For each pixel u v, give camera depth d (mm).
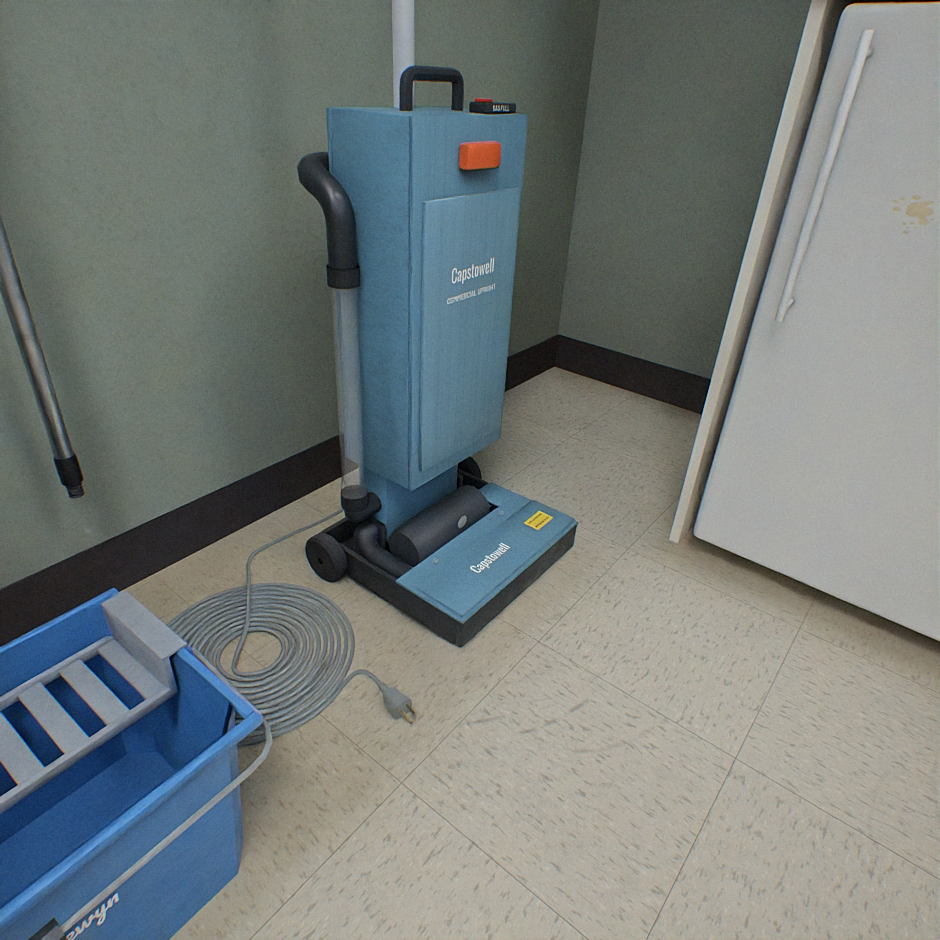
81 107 770
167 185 880
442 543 1084
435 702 889
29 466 870
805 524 1034
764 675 958
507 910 672
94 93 775
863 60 743
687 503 1177
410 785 784
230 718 591
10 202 749
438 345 885
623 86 1526
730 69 1377
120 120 807
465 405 991
